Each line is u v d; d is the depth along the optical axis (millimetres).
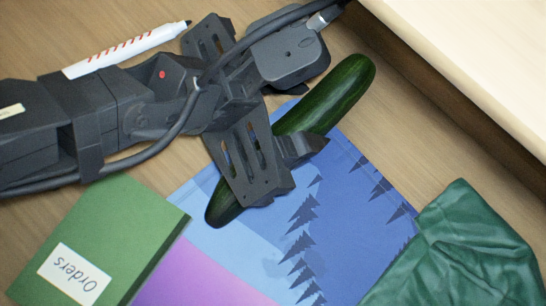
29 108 580
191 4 875
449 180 800
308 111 786
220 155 709
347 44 854
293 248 779
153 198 790
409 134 818
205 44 725
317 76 842
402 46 802
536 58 348
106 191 793
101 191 793
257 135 688
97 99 595
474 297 748
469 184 786
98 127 586
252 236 784
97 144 590
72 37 865
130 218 783
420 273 759
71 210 787
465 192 780
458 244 772
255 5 872
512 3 358
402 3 359
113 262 769
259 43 642
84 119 578
